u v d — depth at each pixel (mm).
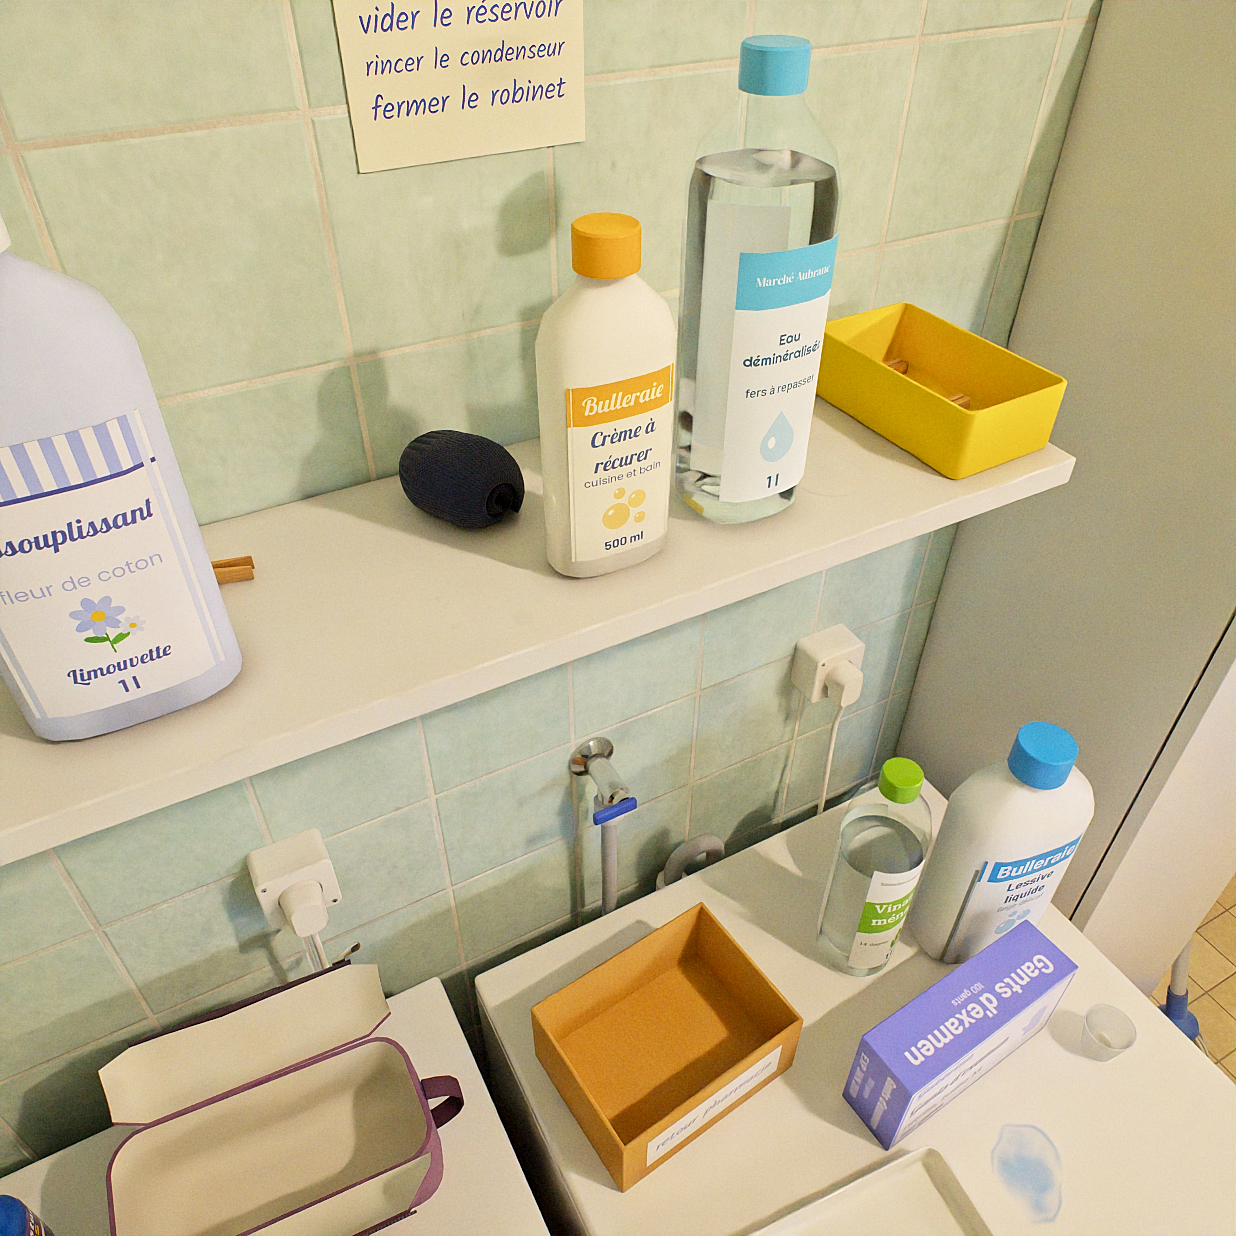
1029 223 875
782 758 1206
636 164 661
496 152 609
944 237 835
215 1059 834
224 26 507
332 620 581
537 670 575
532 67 591
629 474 570
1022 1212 840
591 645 585
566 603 593
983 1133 890
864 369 737
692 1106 830
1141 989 1466
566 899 1153
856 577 1061
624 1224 833
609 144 644
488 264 652
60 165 508
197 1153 848
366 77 551
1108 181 810
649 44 619
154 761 496
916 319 804
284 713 522
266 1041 846
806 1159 873
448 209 618
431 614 585
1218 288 757
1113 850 1036
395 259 620
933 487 692
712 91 657
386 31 542
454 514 629
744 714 1109
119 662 482
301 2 517
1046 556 992
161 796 495
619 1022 966
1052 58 780
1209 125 726
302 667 549
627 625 590
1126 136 785
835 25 673
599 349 512
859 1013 977
